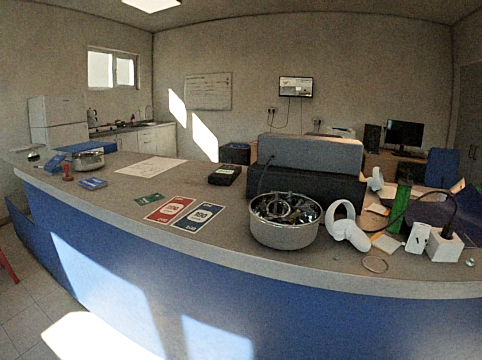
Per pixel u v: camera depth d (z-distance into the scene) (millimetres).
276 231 396
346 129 2677
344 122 2955
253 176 621
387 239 412
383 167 2300
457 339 280
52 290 1141
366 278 319
